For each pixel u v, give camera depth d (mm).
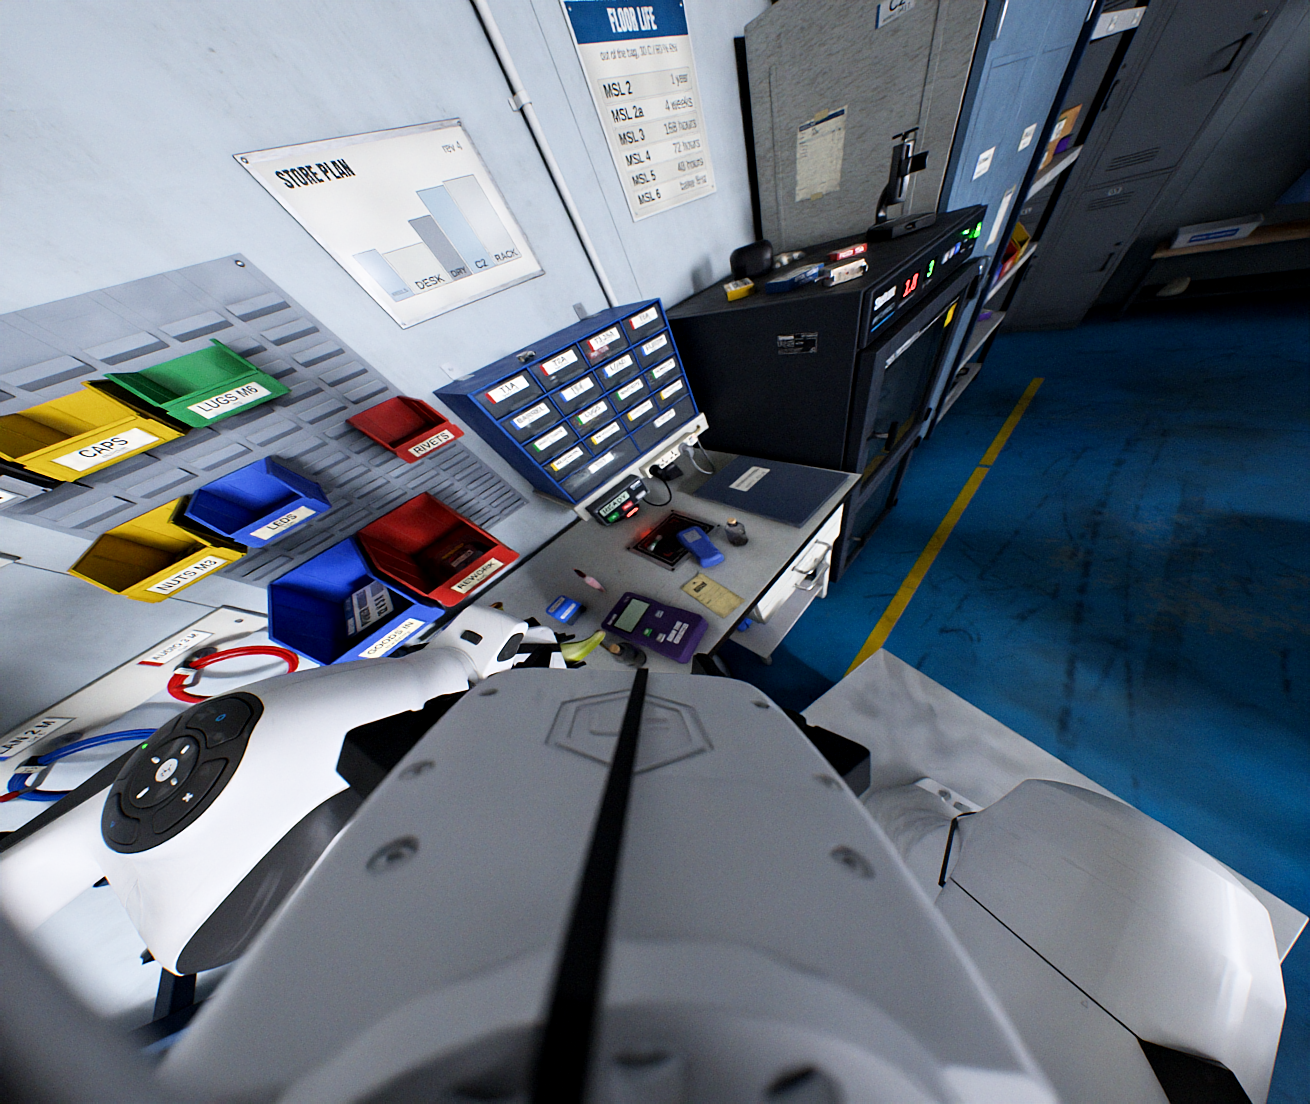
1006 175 901
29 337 350
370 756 91
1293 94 1573
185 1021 470
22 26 294
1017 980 180
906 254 563
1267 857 705
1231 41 1389
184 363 413
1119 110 1628
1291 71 1539
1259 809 749
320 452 540
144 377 394
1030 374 2094
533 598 775
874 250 649
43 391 367
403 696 215
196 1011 482
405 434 599
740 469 886
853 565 1479
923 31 578
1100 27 859
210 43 350
